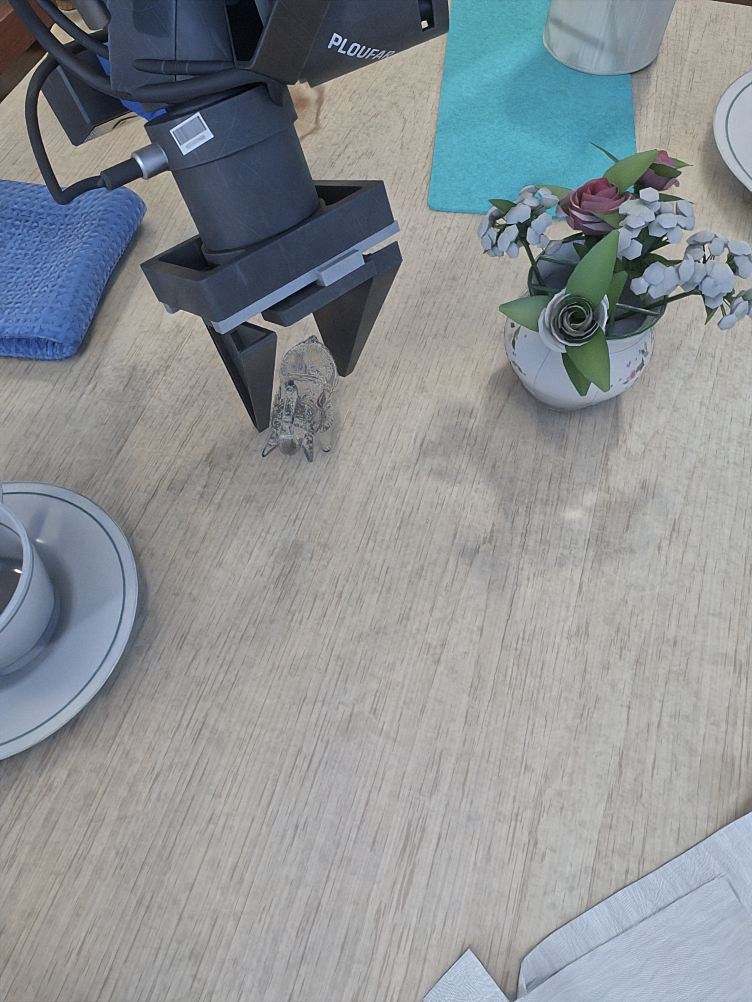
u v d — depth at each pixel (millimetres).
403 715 340
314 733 336
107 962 294
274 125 269
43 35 256
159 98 252
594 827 316
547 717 339
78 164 533
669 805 320
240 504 395
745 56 590
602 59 565
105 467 407
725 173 522
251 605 367
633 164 339
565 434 415
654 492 396
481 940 296
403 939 297
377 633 359
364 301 337
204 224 291
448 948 295
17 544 346
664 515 389
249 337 319
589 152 531
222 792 324
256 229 285
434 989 287
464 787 324
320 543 383
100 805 322
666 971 285
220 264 299
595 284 302
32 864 311
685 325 454
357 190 314
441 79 580
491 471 404
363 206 302
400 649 355
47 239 466
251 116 262
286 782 326
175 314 462
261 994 288
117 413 425
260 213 282
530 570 375
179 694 345
